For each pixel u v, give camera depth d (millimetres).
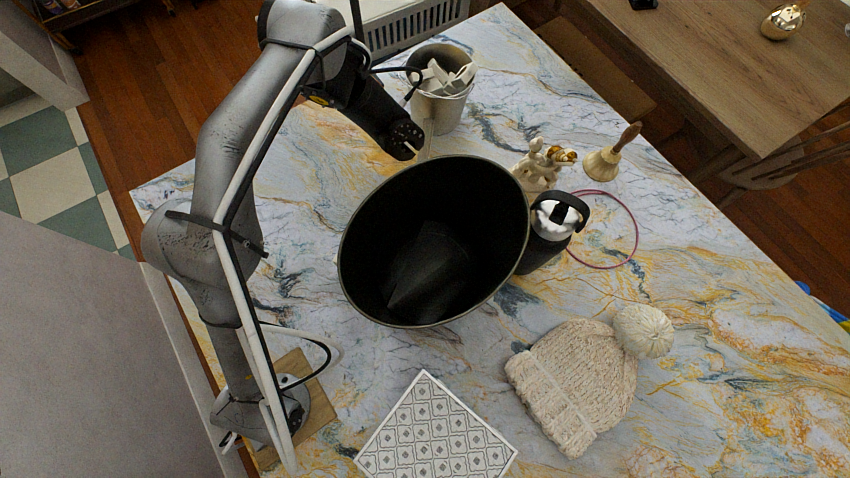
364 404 662
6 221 957
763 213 1678
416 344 699
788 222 1664
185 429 1147
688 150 1790
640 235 784
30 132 1767
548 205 542
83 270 1123
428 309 617
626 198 814
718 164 1031
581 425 620
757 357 701
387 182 487
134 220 1618
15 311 838
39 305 906
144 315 1281
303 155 840
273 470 624
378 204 512
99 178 1687
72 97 1782
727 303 736
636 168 842
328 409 643
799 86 983
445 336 705
